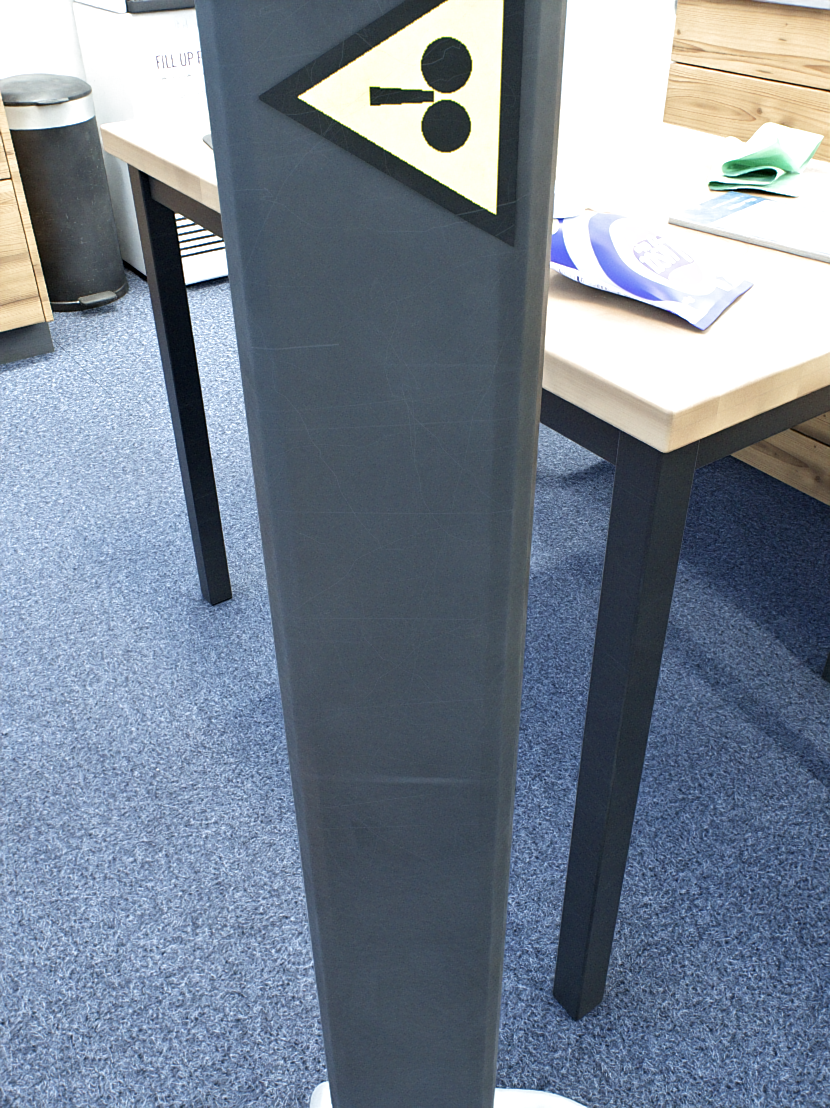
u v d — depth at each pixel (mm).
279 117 103
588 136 1179
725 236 872
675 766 1354
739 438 722
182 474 1524
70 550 1779
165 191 1220
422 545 133
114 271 2727
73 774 1349
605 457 718
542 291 115
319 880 176
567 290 772
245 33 98
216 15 98
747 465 2007
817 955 1122
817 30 1569
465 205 107
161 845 1252
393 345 117
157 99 2509
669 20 3839
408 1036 204
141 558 1758
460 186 105
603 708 812
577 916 972
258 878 1211
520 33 97
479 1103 220
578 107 1310
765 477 1969
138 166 1183
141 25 2406
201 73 2542
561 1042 1043
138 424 2166
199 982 1100
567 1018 1064
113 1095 1001
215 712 1444
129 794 1320
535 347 118
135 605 1649
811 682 1487
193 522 1563
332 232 109
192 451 1480
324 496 129
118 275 2748
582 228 741
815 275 795
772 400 668
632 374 649
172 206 1218
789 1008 1071
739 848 1242
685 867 1220
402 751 156
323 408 122
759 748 1380
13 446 2090
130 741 1398
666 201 963
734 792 1316
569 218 750
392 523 131
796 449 1880
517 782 1332
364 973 192
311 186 107
